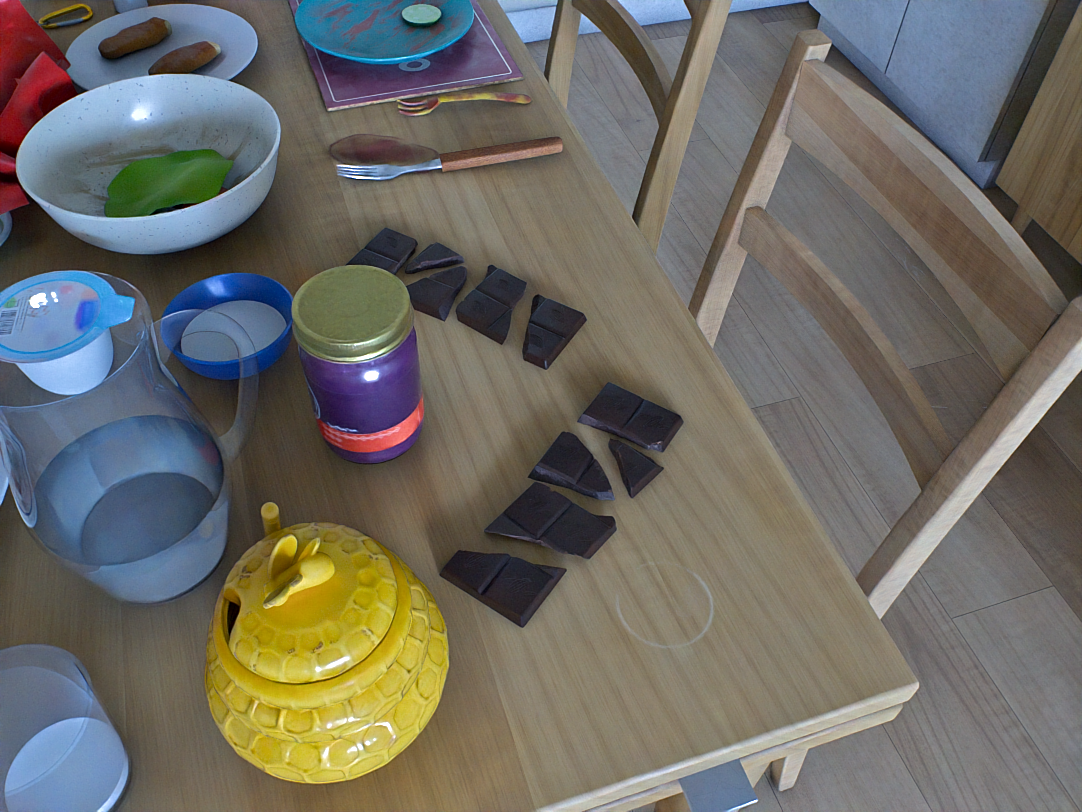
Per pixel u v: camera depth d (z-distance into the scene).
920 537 0.759
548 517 0.635
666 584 0.612
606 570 0.618
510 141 0.935
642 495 0.658
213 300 0.741
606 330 0.764
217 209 0.749
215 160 0.847
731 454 0.684
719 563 0.624
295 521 0.638
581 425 0.698
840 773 1.279
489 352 0.745
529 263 0.816
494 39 1.056
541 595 0.598
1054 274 1.964
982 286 0.697
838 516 1.554
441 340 0.753
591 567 0.620
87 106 0.836
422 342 0.751
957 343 1.825
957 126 2.113
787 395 1.727
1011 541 1.530
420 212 0.859
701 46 0.978
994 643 1.411
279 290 0.729
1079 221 1.763
